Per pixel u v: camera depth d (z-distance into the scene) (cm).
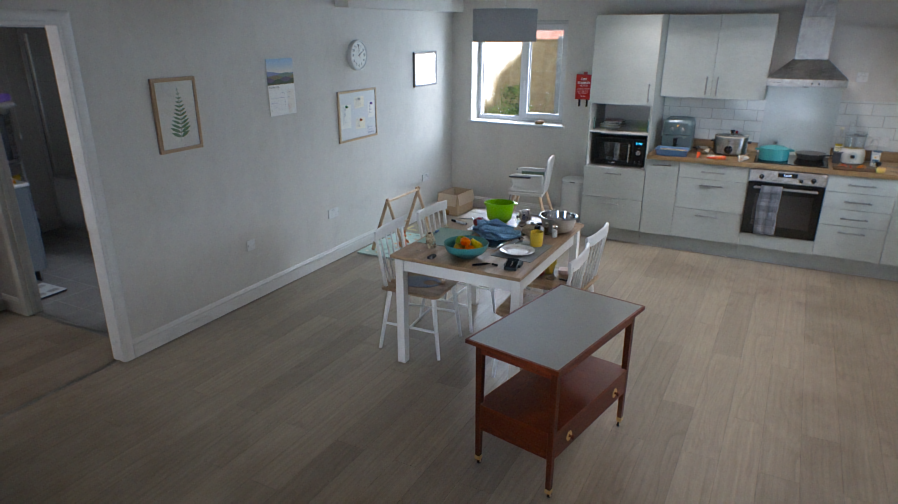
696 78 600.6
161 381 399.4
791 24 580.7
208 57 441.0
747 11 593.2
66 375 406.5
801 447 338.0
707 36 585.8
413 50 666.8
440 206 481.1
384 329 435.3
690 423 357.8
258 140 494.6
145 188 414.5
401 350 418.7
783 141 611.2
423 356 429.4
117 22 380.0
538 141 724.7
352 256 615.7
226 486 308.6
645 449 335.7
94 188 382.9
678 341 450.5
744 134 625.2
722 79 590.9
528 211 453.0
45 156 676.4
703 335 459.3
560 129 708.6
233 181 479.2
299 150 537.6
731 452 333.7
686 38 594.2
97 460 327.4
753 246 602.7
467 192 754.8
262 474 316.8
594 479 313.5
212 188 462.7
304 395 384.1
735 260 606.1
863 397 383.6
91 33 367.5
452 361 423.1
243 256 501.0
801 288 541.7
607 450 334.8
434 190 757.3
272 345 444.2
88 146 375.2
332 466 322.4
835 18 544.5
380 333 461.5
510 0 690.7
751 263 598.5
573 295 345.7
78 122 368.5
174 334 452.7
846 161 568.4
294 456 329.9
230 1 449.7
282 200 529.5
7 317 486.9
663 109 649.5
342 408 371.1
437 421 359.0
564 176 723.1
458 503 297.5
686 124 613.3
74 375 406.5
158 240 429.7
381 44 615.4
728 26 575.8
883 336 458.7
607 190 644.1
